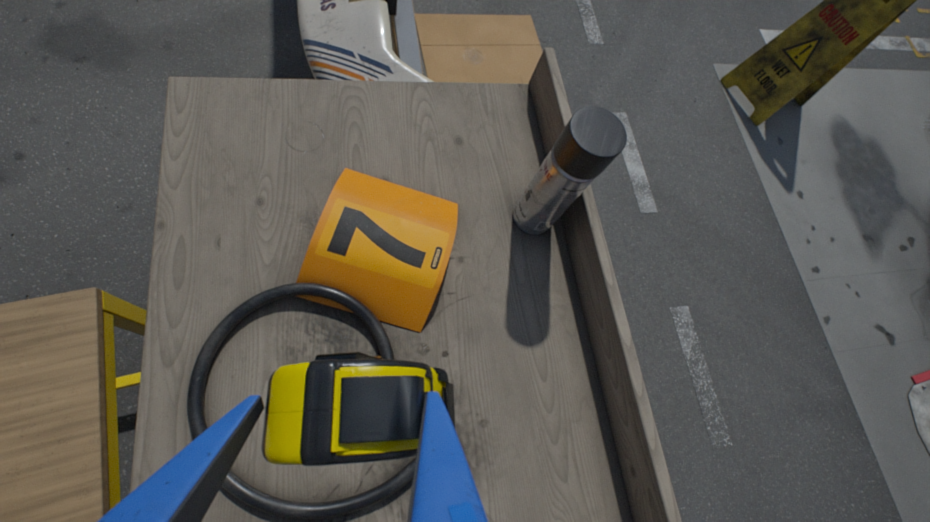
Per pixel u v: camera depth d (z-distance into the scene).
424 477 0.140
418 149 0.670
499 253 0.634
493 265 0.626
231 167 0.603
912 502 1.509
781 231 1.825
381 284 0.554
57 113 1.423
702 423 1.467
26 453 0.510
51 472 0.508
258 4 1.727
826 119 2.123
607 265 0.568
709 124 1.964
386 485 0.488
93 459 0.519
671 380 1.500
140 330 0.713
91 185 1.364
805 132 2.063
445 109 0.705
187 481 0.142
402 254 0.556
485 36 1.890
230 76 1.591
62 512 0.497
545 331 0.606
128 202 1.367
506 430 0.550
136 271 1.301
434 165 0.665
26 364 0.540
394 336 0.565
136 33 1.580
